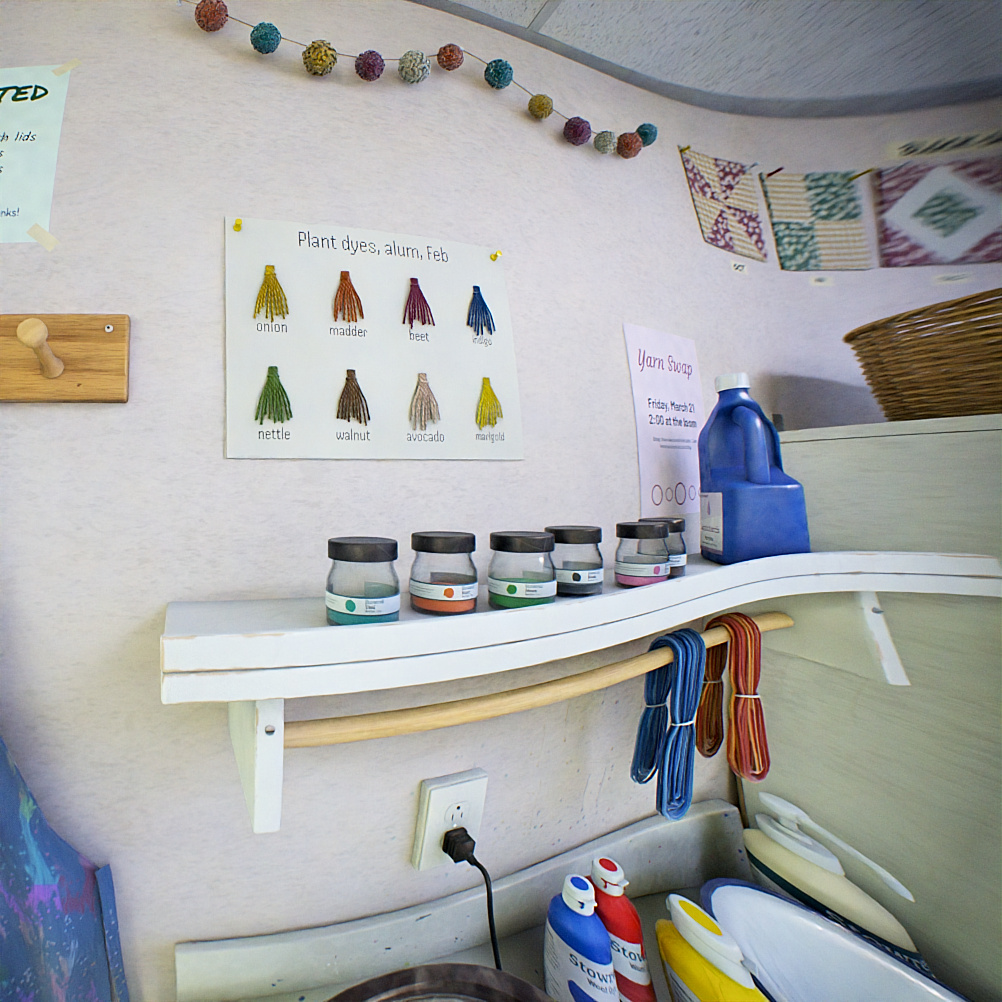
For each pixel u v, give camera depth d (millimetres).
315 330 446
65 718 395
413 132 488
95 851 384
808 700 404
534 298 484
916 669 357
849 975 334
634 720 455
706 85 551
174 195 449
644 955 304
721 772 466
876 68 559
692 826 423
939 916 372
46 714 394
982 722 343
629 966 305
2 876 334
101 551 412
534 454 465
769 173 579
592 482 471
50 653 399
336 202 467
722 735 363
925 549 350
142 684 405
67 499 413
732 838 428
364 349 450
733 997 273
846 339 458
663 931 301
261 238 450
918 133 623
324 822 409
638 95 565
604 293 499
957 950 371
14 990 326
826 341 565
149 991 369
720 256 549
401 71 478
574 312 489
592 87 549
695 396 506
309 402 439
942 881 367
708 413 509
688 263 533
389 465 446
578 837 434
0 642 396
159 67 463
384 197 474
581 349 485
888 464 362
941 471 345
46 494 412
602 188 521
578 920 308
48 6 459
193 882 390
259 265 447
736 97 567
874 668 323
